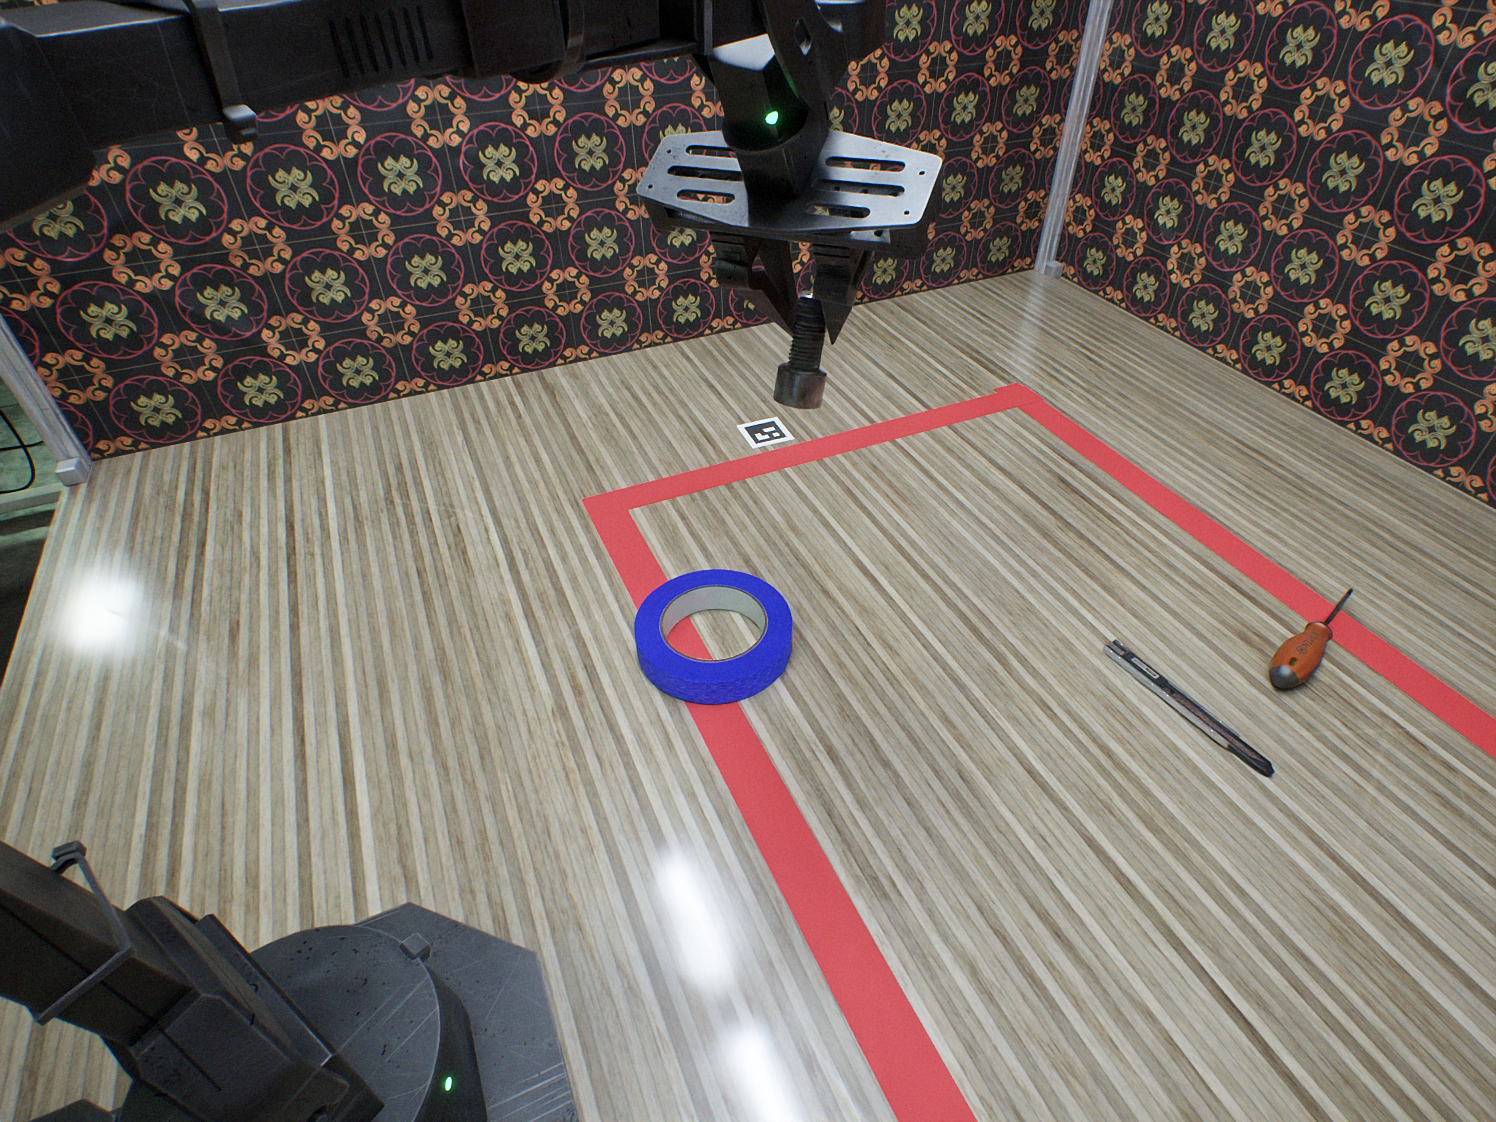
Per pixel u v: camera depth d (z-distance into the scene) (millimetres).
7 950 212
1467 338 760
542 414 901
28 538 1890
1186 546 734
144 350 793
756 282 449
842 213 406
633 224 925
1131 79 1005
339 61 198
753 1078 415
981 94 1016
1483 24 689
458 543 734
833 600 680
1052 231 1166
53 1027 432
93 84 163
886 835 518
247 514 765
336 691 605
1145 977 453
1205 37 907
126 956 240
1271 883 495
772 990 447
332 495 787
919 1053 424
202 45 172
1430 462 817
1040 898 487
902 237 385
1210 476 816
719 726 581
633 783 546
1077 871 500
